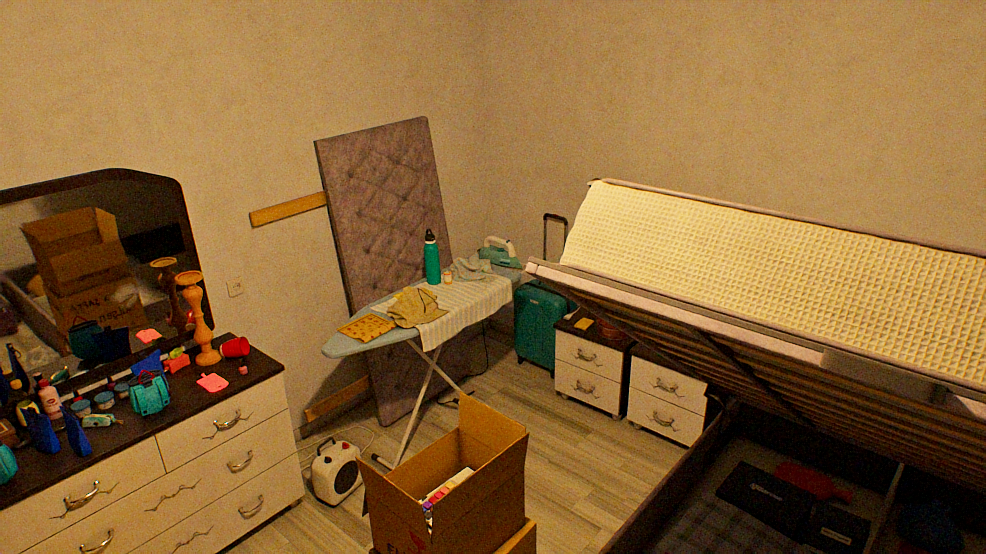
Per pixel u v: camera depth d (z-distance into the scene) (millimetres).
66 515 2194
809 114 2735
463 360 3938
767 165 2923
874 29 2480
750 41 2792
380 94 3309
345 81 3128
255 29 2721
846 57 2573
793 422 3116
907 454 2325
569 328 3497
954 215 2512
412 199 3489
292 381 3366
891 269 1143
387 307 2993
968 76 2339
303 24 2881
